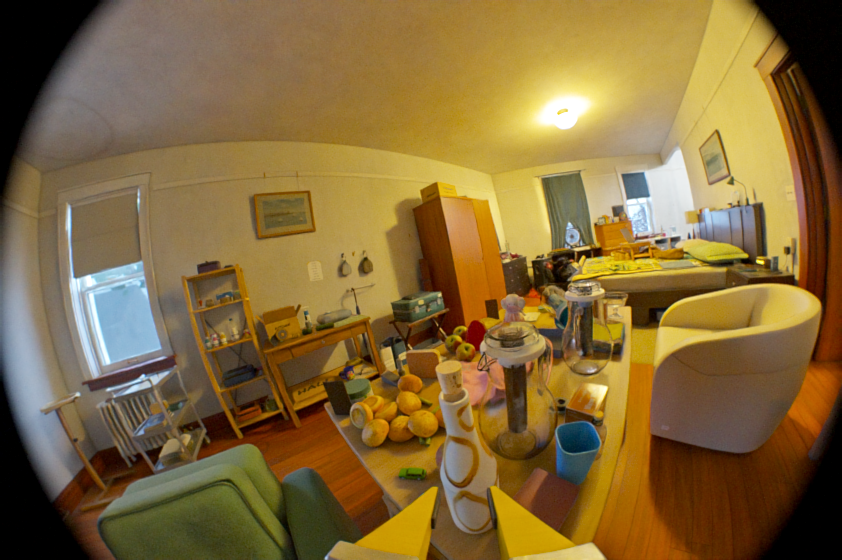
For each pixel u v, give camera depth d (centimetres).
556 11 79.4
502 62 140.1
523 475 28.3
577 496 19.4
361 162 258.3
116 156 77.0
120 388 56.4
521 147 332.6
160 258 118.6
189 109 93.6
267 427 147.2
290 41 84.6
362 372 205.3
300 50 94.9
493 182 466.8
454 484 19.7
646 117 202.1
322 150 223.8
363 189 260.1
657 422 66.2
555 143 319.0
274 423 153.4
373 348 200.2
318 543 26.5
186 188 131.4
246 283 173.3
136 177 94.7
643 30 70.9
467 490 19.0
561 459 23.3
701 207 189.9
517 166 427.0
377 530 5.9
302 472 47.5
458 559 16.8
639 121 217.2
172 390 116.2
